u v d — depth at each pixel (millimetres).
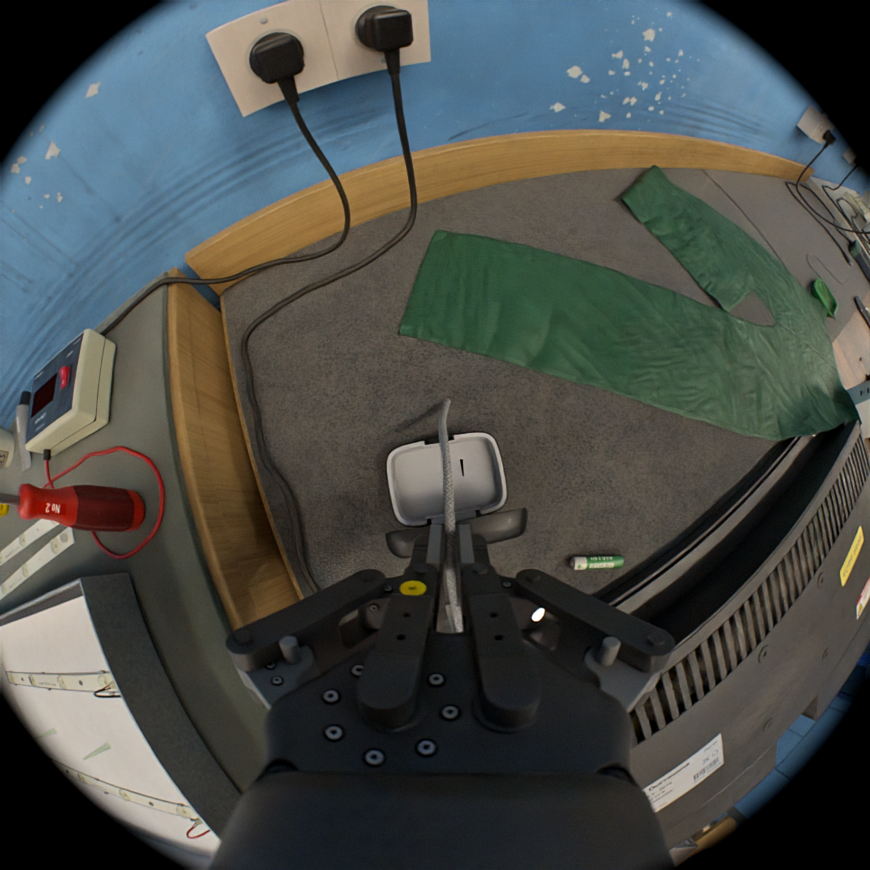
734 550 193
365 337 272
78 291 198
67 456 199
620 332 262
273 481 247
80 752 107
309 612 86
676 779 110
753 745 103
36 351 203
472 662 69
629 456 239
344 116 204
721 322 263
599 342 261
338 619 89
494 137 263
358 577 107
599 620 77
